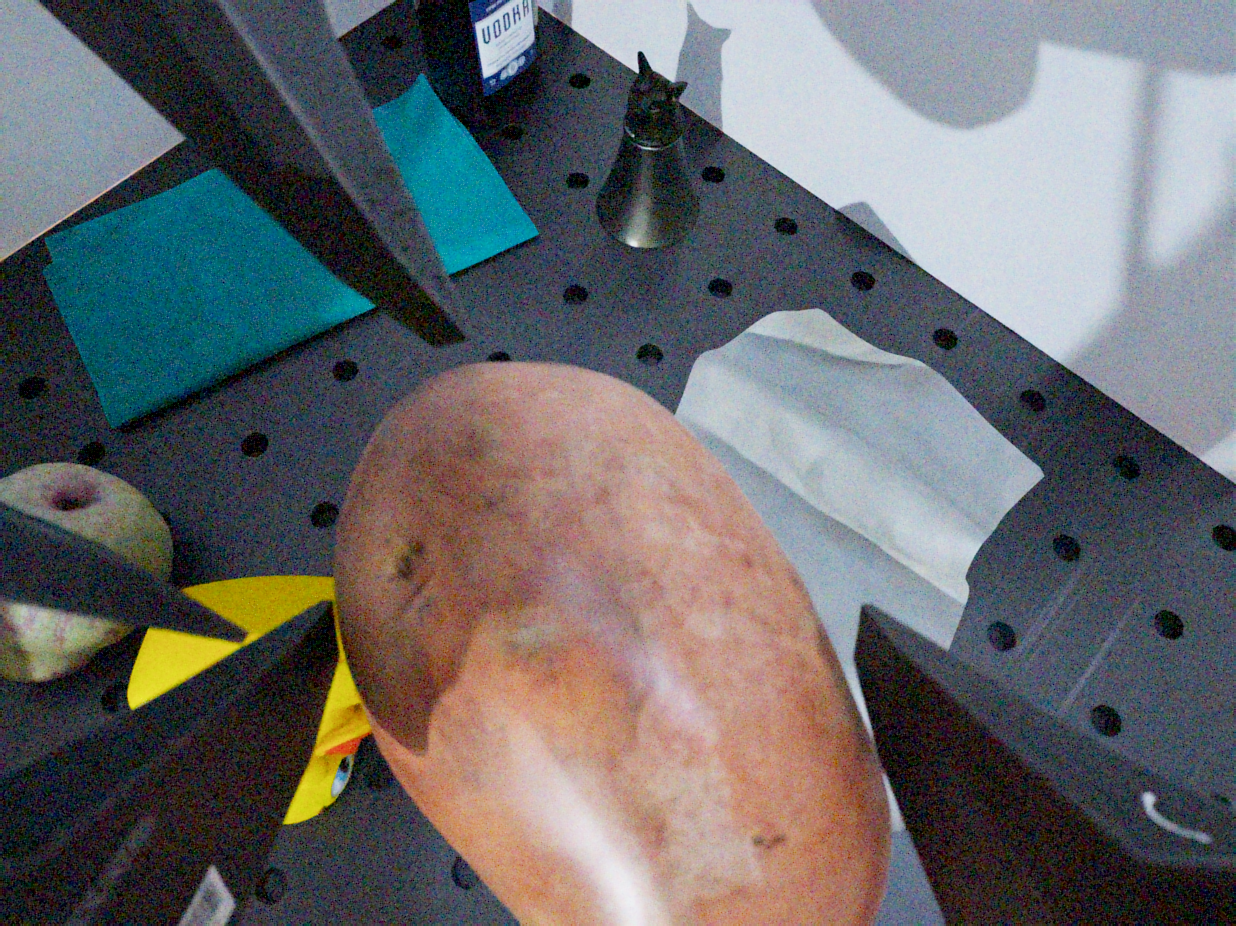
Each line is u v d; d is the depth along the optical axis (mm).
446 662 105
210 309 407
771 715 104
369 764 328
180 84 100
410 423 121
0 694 335
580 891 103
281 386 393
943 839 99
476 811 107
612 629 103
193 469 375
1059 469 382
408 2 498
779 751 103
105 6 98
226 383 393
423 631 108
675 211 418
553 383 122
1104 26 285
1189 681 344
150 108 426
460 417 117
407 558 111
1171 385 367
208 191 432
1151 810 75
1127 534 370
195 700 92
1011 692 97
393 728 112
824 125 405
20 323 405
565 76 476
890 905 310
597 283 419
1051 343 399
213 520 366
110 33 102
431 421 119
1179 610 356
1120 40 284
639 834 100
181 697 93
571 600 103
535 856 105
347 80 93
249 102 94
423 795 113
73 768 79
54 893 69
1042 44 304
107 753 82
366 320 408
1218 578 362
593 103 468
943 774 99
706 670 103
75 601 79
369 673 115
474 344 404
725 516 116
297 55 89
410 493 112
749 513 123
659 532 109
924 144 371
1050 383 400
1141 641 351
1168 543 368
